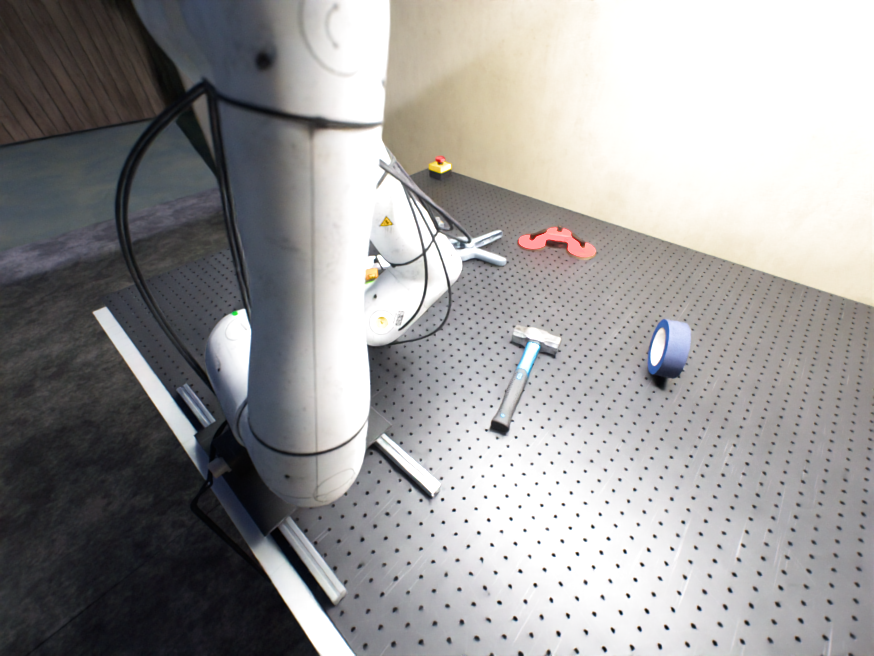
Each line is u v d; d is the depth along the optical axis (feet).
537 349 2.738
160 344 2.928
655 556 1.841
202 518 2.046
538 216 4.462
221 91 0.744
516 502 2.030
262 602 4.163
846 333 2.973
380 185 1.573
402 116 5.954
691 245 4.184
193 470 5.279
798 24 2.932
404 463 2.125
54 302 8.043
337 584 1.706
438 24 4.801
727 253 4.000
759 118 3.326
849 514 1.986
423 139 5.911
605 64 3.856
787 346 2.873
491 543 1.892
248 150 0.768
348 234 0.919
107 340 7.191
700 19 3.256
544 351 2.813
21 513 4.889
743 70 3.242
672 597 1.722
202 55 0.883
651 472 2.150
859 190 3.163
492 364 2.755
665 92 3.655
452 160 5.747
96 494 5.051
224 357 1.622
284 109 0.716
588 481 2.113
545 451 2.247
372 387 2.606
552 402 2.505
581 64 3.993
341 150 0.793
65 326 7.487
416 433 2.340
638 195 4.276
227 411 1.528
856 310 3.174
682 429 2.353
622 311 3.184
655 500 2.036
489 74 4.694
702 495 2.055
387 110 6.096
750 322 3.073
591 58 3.908
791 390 2.571
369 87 0.777
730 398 2.523
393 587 1.752
